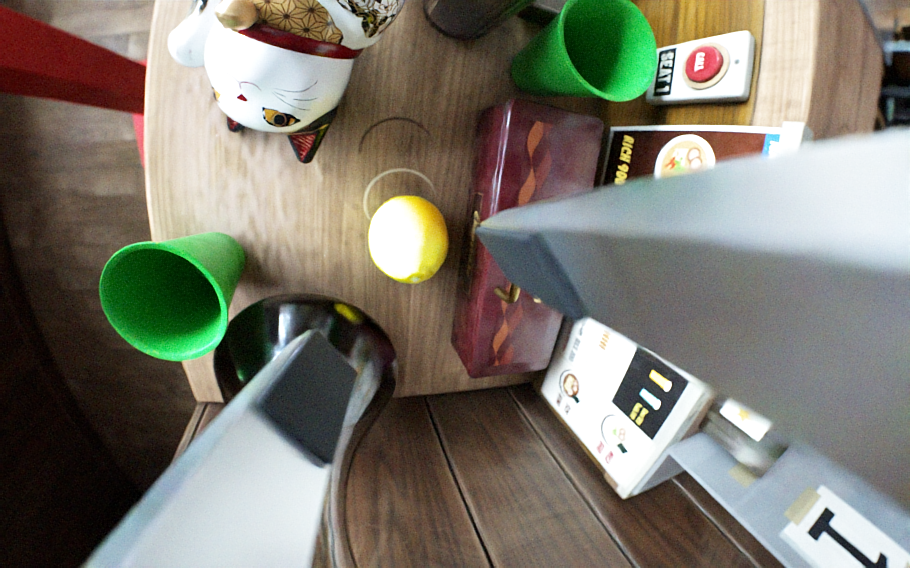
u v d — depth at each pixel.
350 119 0.232
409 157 0.260
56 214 0.715
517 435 0.327
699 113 0.188
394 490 0.244
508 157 0.219
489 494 0.251
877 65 0.133
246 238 0.243
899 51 0.369
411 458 0.282
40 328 0.814
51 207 0.698
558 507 0.240
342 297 0.292
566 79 0.185
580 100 0.280
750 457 0.172
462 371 0.372
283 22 0.116
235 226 0.236
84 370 0.944
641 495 0.250
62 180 0.686
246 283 0.258
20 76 0.203
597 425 0.287
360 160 0.249
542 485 0.264
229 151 0.211
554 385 0.359
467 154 0.273
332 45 0.140
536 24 0.237
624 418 0.256
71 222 0.750
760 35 0.131
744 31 0.132
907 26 0.324
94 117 0.660
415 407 0.354
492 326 0.275
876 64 0.132
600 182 0.291
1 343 0.613
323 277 0.279
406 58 0.223
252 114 0.157
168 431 1.192
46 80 0.248
